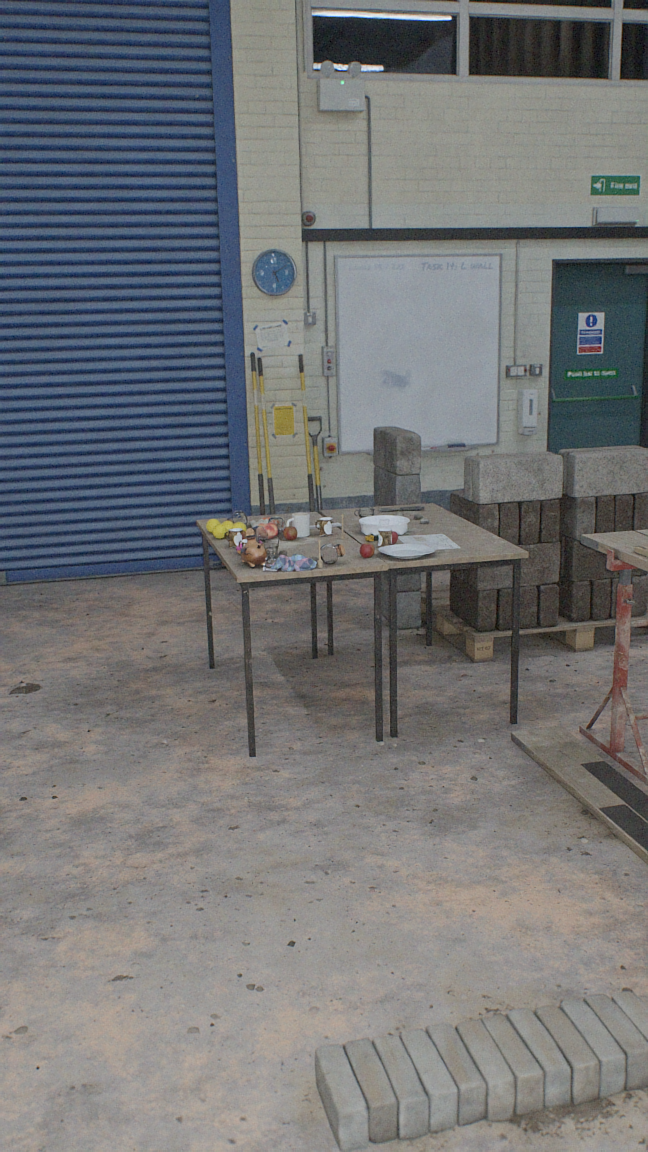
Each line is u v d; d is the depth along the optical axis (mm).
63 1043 2604
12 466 6916
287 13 6632
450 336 7484
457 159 7219
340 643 5671
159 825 3702
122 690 5042
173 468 7183
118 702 4887
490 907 3147
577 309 7950
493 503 5175
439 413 7600
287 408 7222
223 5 6541
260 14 6596
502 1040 2423
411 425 7571
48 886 3324
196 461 7206
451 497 5544
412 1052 2392
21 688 5103
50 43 6395
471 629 5417
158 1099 2411
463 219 7327
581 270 7884
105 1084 2462
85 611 6405
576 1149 2239
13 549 7058
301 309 7090
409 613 5860
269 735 4464
